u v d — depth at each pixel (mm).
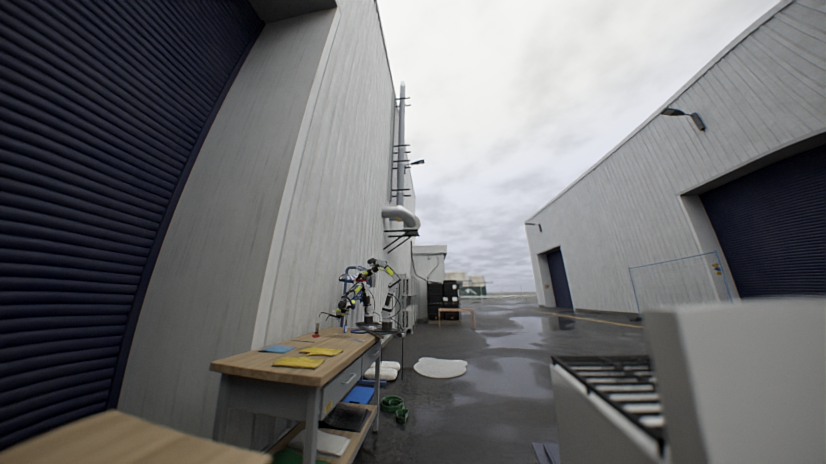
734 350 221
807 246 3571
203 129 1858
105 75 1131
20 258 816
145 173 1420
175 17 1534
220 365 873
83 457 300
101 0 1055
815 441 178
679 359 250
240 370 856
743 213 4710
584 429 515
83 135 1050
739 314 231
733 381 212
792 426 184
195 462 341
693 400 224
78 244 1040
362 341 1453
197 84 1794
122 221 1277
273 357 1026
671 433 252
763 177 4223
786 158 3798
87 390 1002
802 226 3627
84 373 1007
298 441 1144
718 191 5335
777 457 181
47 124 900
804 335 201
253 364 905
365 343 1403
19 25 812
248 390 890
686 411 232
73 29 959
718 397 212
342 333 1732
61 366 919
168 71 1533
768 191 4145
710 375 223
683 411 236
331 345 1325
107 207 1196
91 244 1102
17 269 806
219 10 1938
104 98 1146
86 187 1080
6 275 781
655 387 460
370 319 2077
